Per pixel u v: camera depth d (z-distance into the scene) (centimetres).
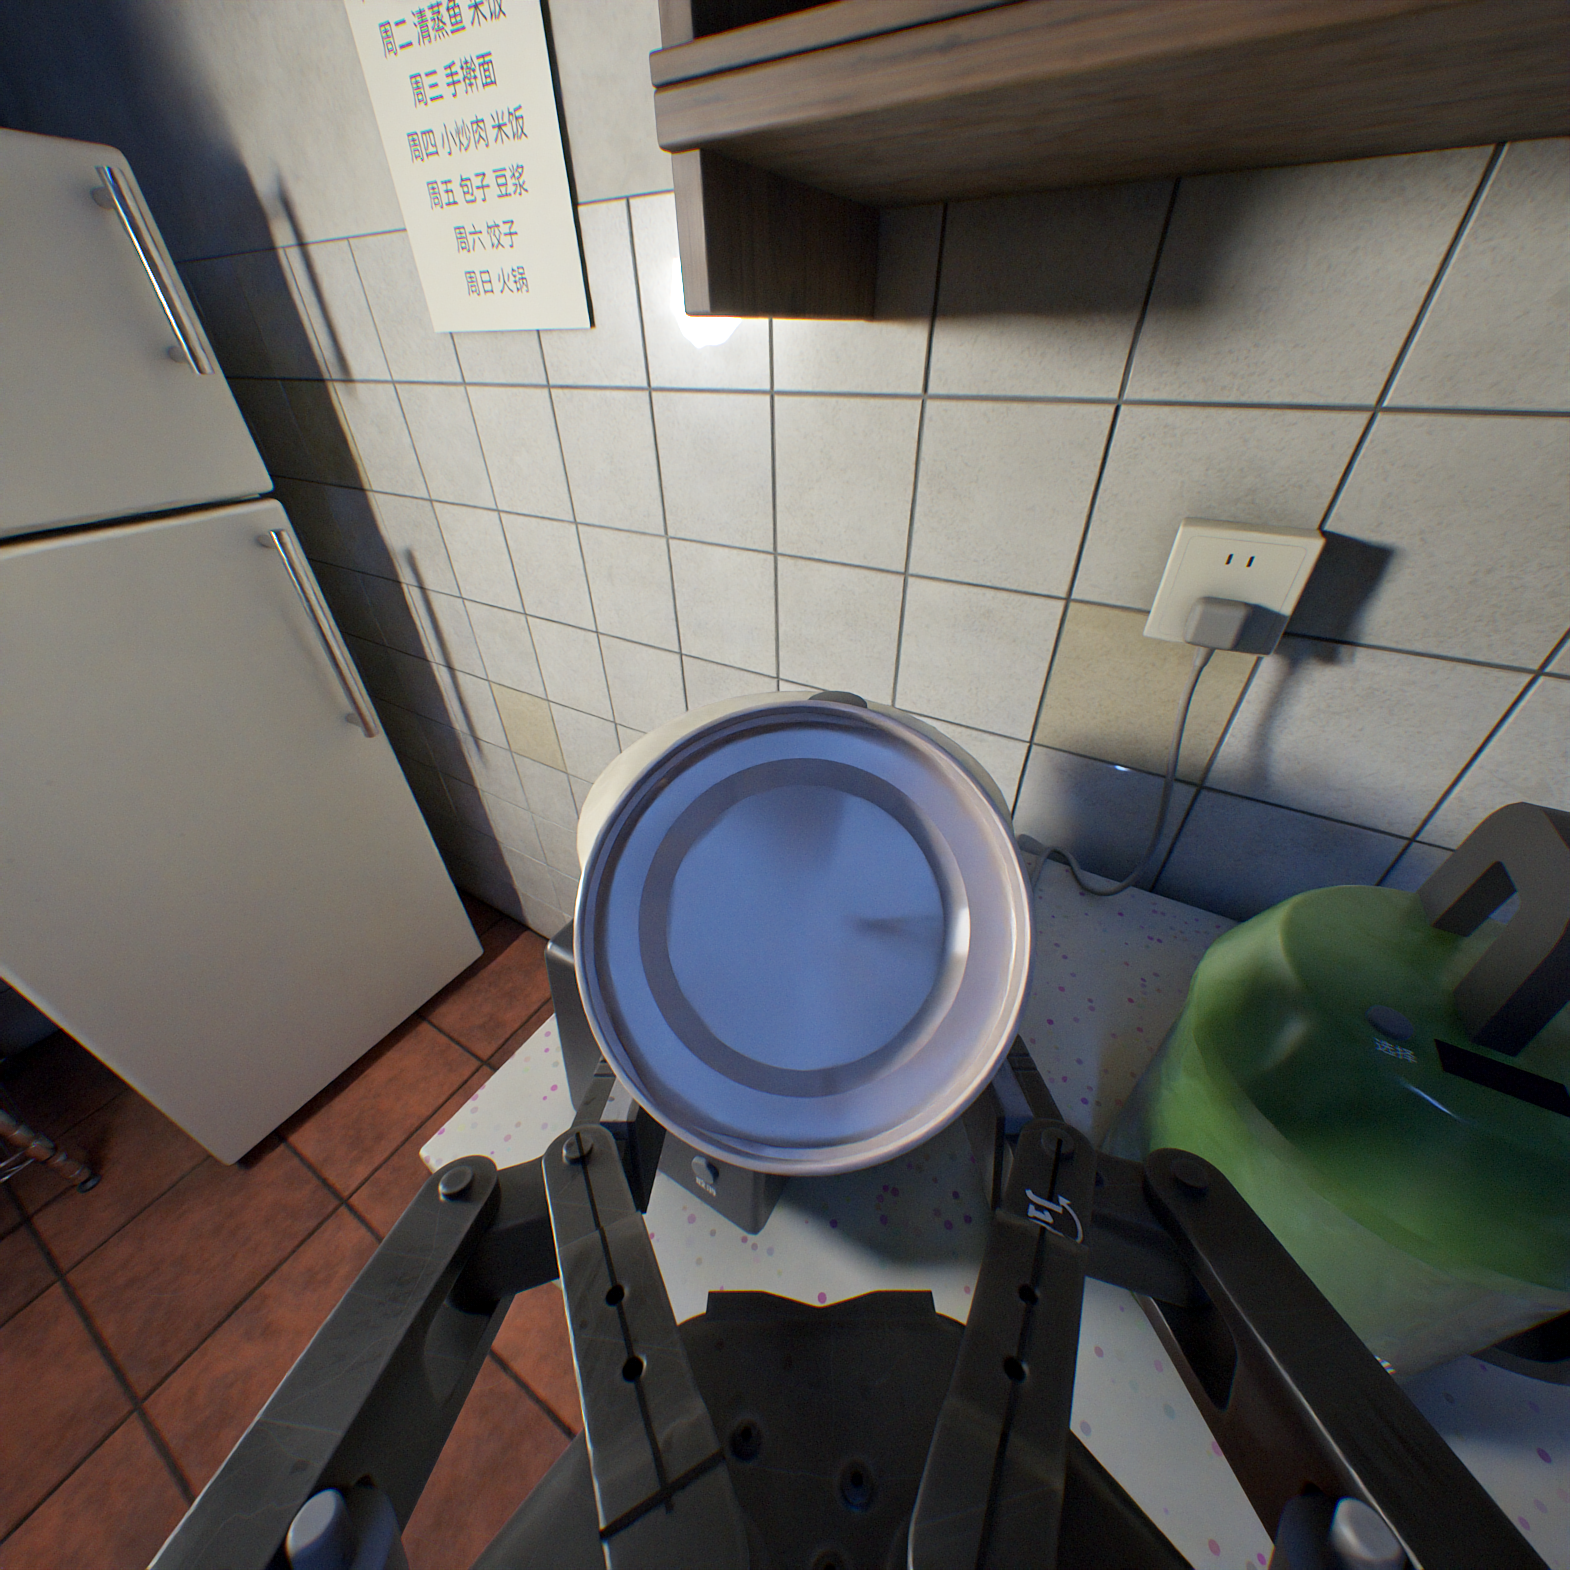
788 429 59.9
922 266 48.0
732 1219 35.5
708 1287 36.4
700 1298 36.0
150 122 83.2
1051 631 56.9
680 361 62.0
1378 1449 6.6
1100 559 51.9
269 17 66.1
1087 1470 6.7
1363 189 35.7
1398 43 20.8
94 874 84.2
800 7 34.0
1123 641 54.2
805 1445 6.9
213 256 90.6
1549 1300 20.5
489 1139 43.3
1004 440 51.0
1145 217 40.7
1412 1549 5.9
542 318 66.9
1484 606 41.7
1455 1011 23.4
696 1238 38.4
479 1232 9.7
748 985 11.1
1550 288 34.1
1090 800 63.3
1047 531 52.8
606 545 79.7
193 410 79.8
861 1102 9.7
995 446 51.6
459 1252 9.2
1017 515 53.4
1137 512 49.0
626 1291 8.0
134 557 79.0
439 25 56.8
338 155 70.5
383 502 99.5
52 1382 91.6
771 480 63.4
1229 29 20.6
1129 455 47.4
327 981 117.1
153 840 88.6
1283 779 53.3
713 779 11.7
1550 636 40.9
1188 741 55.7
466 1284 9.9
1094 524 50.9
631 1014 10.4
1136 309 43.1
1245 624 44.0
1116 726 58.3
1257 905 59.9
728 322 57.7
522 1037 136.0
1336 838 53.4
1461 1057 21.9
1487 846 24.8
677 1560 5.5
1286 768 52.7
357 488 101.7
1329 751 50.5
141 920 90.0
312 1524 6.4
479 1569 6.2
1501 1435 31.1
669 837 11.6
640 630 84.4
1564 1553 28.1
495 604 98.0
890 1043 10.5
